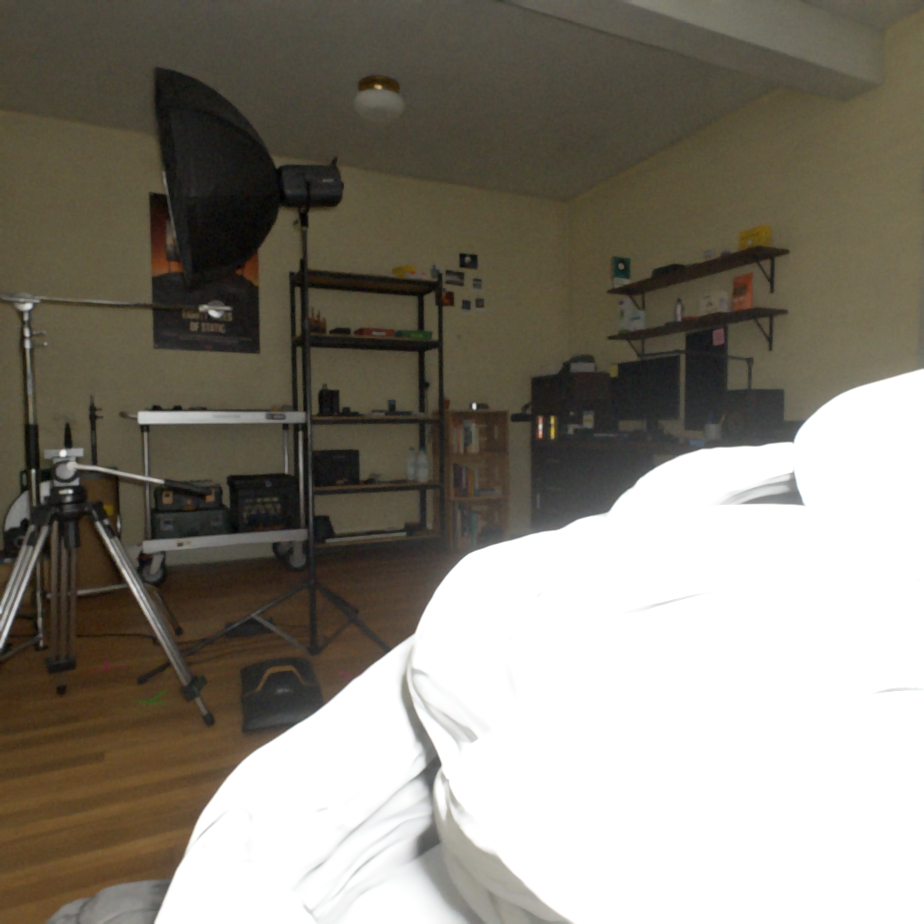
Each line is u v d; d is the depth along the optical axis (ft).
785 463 0.670
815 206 10.643
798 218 10.923
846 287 10.216
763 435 9.754
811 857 0.292
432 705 0.616
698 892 0.292
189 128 6.237
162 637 6.036
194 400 13.335
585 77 10.720
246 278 13.624
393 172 14.671
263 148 6.936
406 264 15.082
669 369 12.461
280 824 0.753
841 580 0.418
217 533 12.288
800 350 10.961
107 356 12.647
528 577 0.504
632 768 0.331
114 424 12.754
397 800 1.017
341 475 13.648
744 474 0.684
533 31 9.459
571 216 16.676
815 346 10.714
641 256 14.378
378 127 12.454
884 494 0.573
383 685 0.836
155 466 13.094
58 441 12.379
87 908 1.131
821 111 10.507
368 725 0.797
